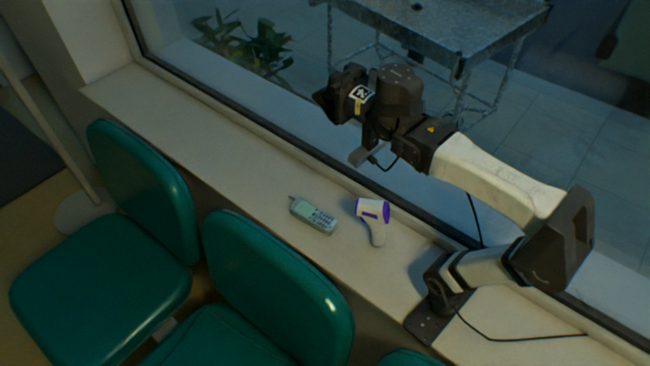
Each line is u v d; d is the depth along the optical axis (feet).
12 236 6.404
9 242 6.334
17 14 4.791
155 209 4.091
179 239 3.979
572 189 1.811
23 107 8.433
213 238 3.423
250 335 3.935
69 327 4.013
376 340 3.714
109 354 3.844
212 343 3.691
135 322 4.018
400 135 2.152
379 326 3.473
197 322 3.860
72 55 4.440
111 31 4.644
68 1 4.158
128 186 4.259
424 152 2.047
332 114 2.475
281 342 3.729
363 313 3.526
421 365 2.547
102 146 4.113
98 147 4.178
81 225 6.481
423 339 2.784
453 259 2.562
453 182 2.060
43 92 8.751
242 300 3.816
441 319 2.872
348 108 2.334
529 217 1.819
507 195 1.863
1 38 8.406
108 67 4.820
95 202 6.654
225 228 3.234
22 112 8.331
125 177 4.184
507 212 1.917
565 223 1.703
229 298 3.989
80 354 3.850
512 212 1.892
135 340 3.976
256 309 3.708
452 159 1.979
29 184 7.055
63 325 4.029
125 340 3.921
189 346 3.678
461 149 2.003
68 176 7.203
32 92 8.753
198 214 4.990
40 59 5.367
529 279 1.958
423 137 2.057
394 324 3.252
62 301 4.190
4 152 7.576
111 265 4.448
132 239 4.647
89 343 3.908
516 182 1.865
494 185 1.888
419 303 2.949
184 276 4.351
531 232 1.841
